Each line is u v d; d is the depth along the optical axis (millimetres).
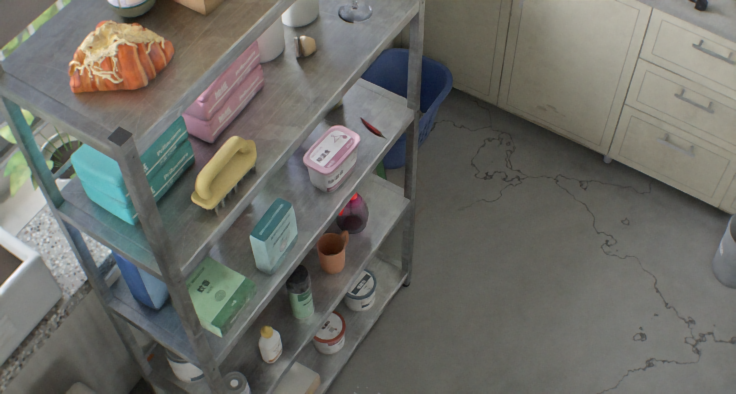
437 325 2760
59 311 1715
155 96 1218
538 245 2944
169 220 1500
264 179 1570
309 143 2071
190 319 1545
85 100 1214
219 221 1500
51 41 1290
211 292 1775
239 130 1624
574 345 2715
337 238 2263
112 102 1212
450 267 2891
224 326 1738
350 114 2127
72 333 2187
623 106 2858
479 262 2903
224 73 1535
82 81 1206
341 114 2127
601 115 2920
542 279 2863
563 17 2700
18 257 1653
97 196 1474
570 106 2973
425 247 2938
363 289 2607
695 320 2764
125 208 1445
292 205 1799
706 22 2394
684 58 2543
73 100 1214
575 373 2656
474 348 2711
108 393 2490
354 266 2309
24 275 1586
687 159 2836
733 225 2791
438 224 2995
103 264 1793
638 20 2540
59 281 1754
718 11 2425
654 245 2943
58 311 1713
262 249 1769
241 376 2049
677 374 2647
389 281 2742
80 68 1205
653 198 3065
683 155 2833
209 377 1751
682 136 2775
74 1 1346
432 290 2838
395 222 2405
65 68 1254
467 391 2622
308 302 2160
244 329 1790
